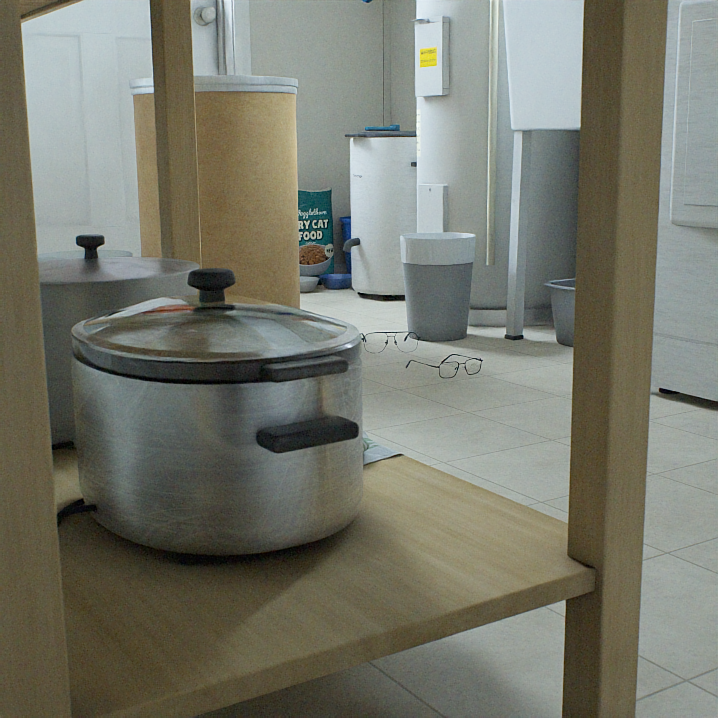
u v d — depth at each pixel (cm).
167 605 79.8
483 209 287.5
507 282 290.5
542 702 96.5
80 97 344.0
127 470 87.1
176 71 148.2
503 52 278.2
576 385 85.1
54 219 345.9
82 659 71.6
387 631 75.4
